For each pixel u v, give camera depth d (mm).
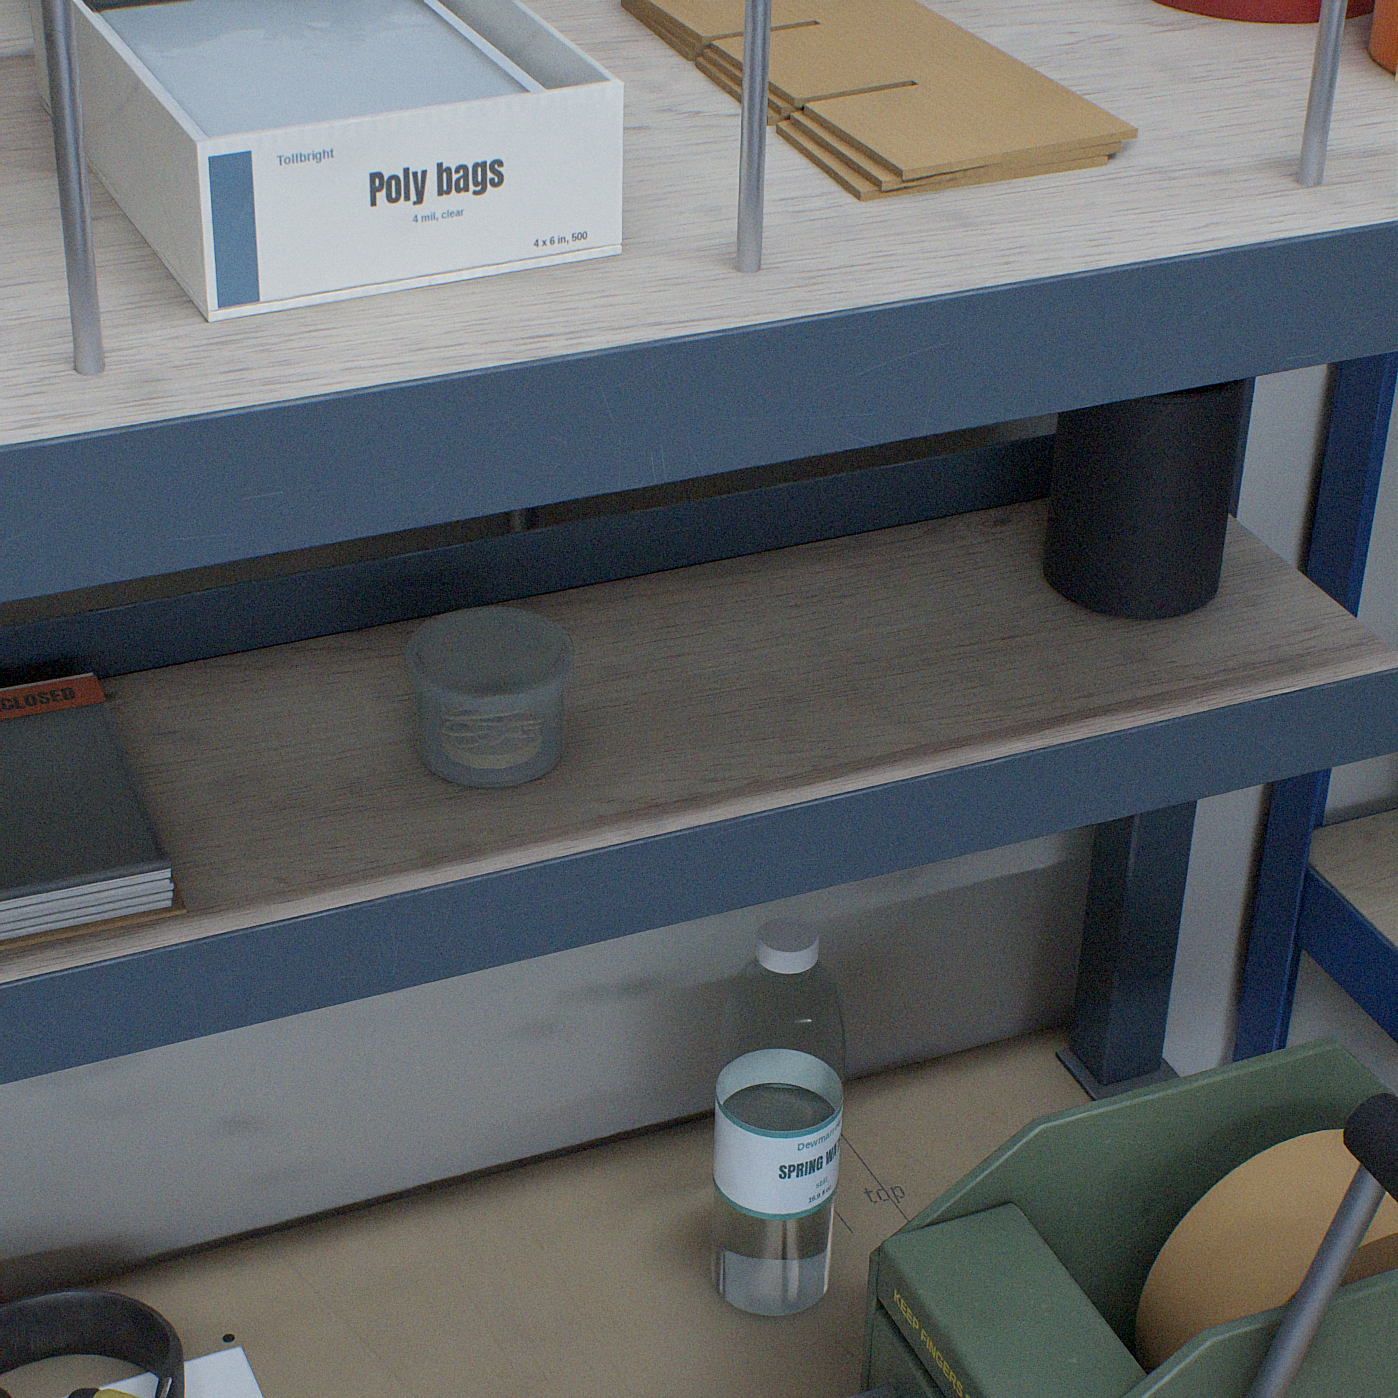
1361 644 1266
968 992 1632
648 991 1534
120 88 838
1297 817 1611
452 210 816
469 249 824
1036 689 1228
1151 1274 1286
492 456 787
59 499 741
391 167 801
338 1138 1498
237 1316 1445
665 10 1007
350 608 1254
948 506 1359
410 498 783
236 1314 1446
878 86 947
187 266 809
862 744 1188
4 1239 1443
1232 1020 1735
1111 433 1238
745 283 831
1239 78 988
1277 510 1546
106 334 793
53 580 752
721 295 824
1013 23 1032
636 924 1141
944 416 842
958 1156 1560
